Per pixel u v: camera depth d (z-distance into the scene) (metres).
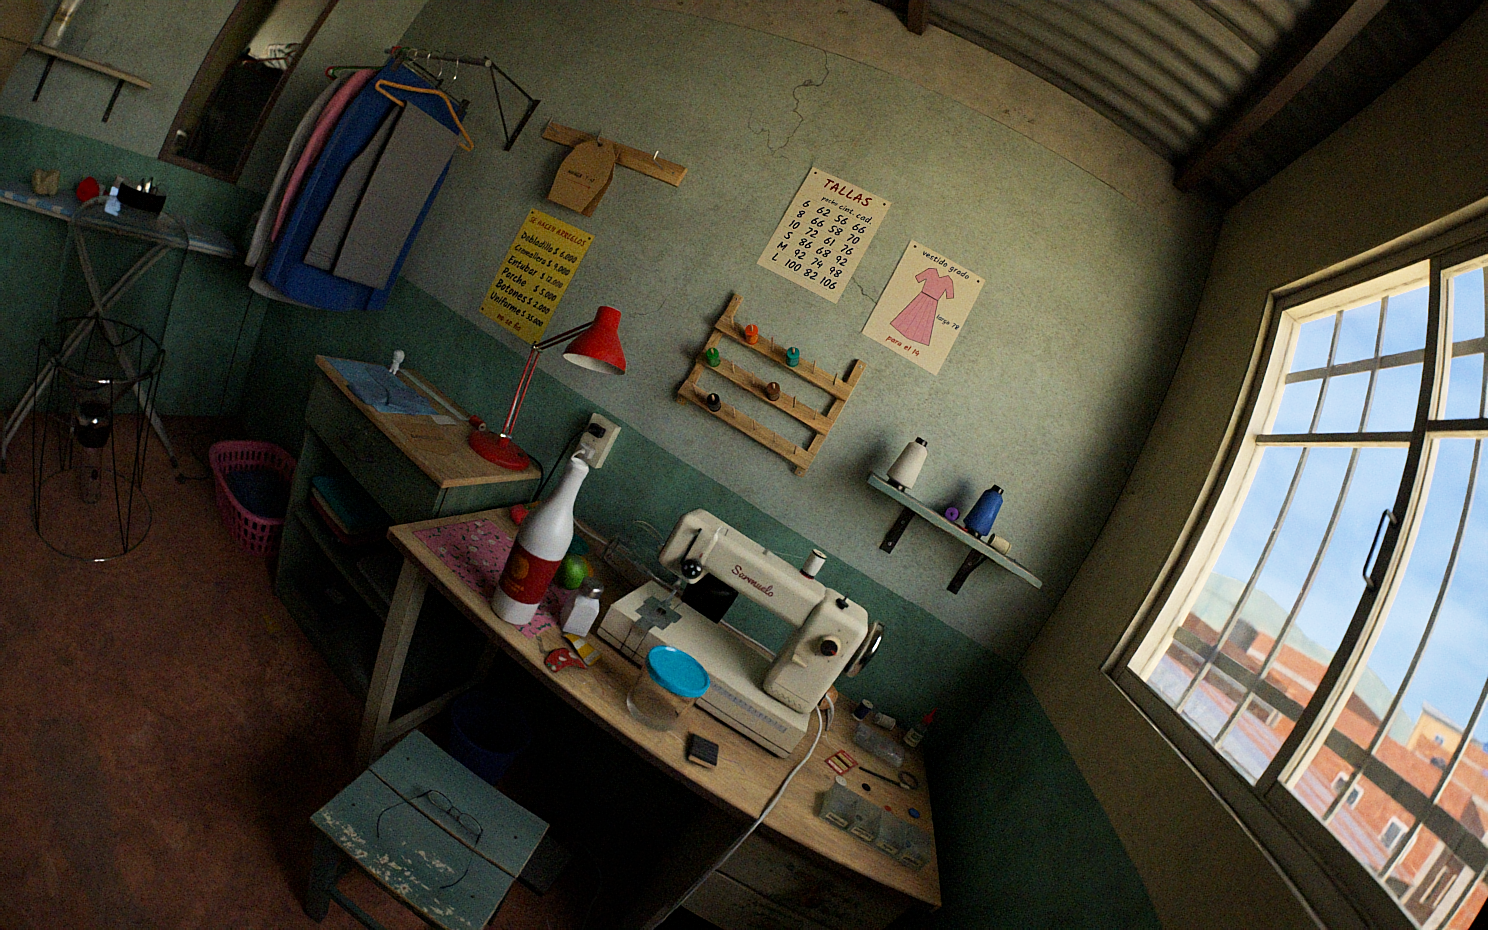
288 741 0.877
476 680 1.338
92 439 0.743
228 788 0.644
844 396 1.128
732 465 1.221
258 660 1.003
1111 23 0.698
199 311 1.413
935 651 1.107
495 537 0.994
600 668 0.806
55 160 0.487
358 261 1.196
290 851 0.638
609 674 0.804
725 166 1.218
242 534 1.243
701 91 1.231
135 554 0.880
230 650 0.951
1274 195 0.648
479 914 0.516
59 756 0.297
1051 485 1.040
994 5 0.890
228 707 0.814
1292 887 0.163
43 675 0.371
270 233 1.025
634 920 0.851
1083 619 0.889
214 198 1.246
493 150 1.402
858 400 1.149
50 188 0.459
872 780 0.858
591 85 1.318
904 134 1.109
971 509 1.023
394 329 1.498
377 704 0.894
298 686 1.039
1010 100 1.034
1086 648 0.820
